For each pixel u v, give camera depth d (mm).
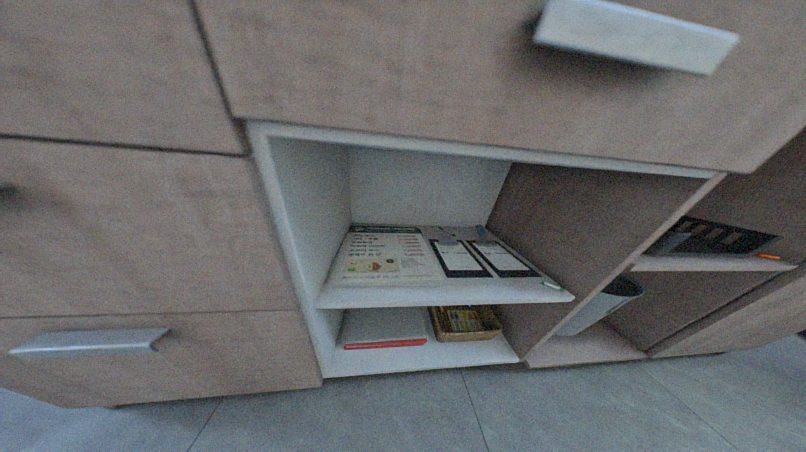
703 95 157
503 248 555
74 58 109
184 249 188
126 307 224
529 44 127
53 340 226
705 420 500
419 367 470
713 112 166
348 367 456
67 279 193
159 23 105
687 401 540
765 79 155
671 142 178
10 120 121
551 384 550
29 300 203
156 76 117
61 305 212
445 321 604
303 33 113
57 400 333
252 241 191
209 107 128
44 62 109
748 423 503
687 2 123
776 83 158
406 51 122
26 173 138
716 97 159
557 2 100
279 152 180
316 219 294
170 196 158
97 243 175
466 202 652
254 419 426
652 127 168
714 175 228
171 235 178
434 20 116
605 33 109
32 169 137
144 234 175
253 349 306
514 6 116
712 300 456
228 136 138
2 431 378
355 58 122
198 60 115
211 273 209
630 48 114
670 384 580
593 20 105
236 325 266
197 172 150
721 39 116
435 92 136
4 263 176
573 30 107
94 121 126
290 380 387
